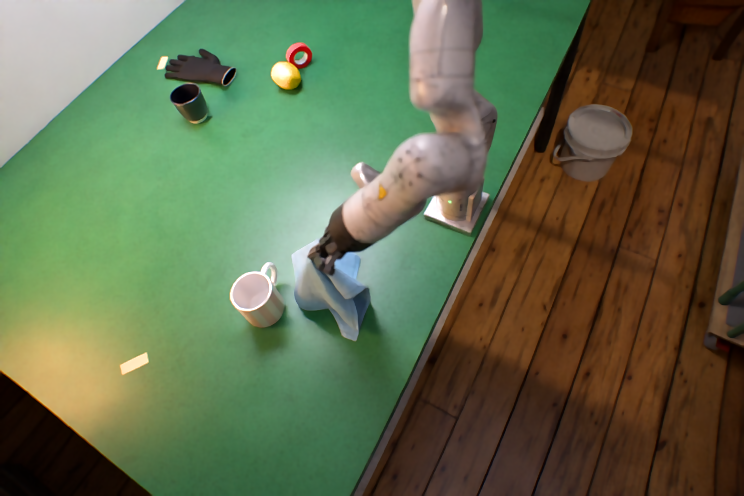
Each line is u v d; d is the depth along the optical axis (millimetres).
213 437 867
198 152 1272
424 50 484
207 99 1387
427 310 956
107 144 1330
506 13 1452
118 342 992
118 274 1086
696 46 2485
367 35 1469
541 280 1862
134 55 1549
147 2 1565
